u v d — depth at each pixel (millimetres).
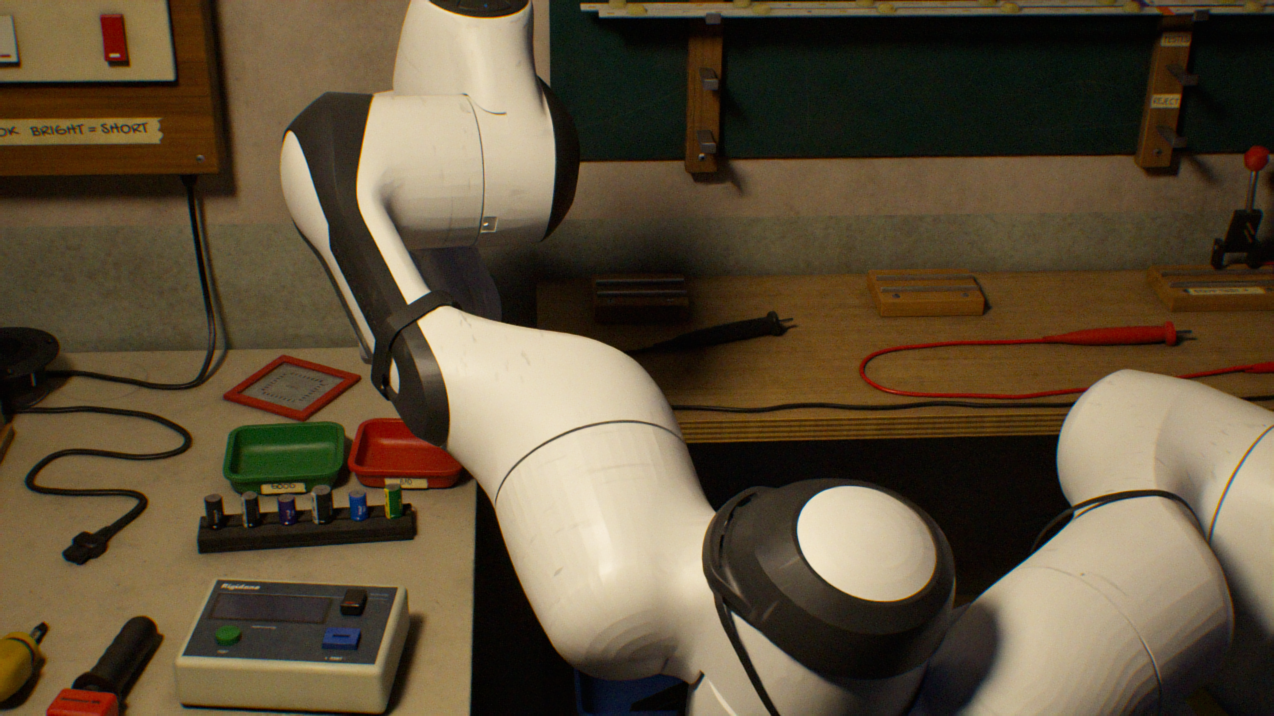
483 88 1062
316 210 1022
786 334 1449
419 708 1107
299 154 1030
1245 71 1487
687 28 1435
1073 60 1472
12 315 1524
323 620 1122
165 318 1535
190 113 1399
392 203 1030
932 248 1554
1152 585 894
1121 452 1004
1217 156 1530
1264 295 1495
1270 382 1386
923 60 1463
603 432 889
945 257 1559
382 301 960
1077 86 1483
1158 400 1035
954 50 1460
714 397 1352
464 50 1070
